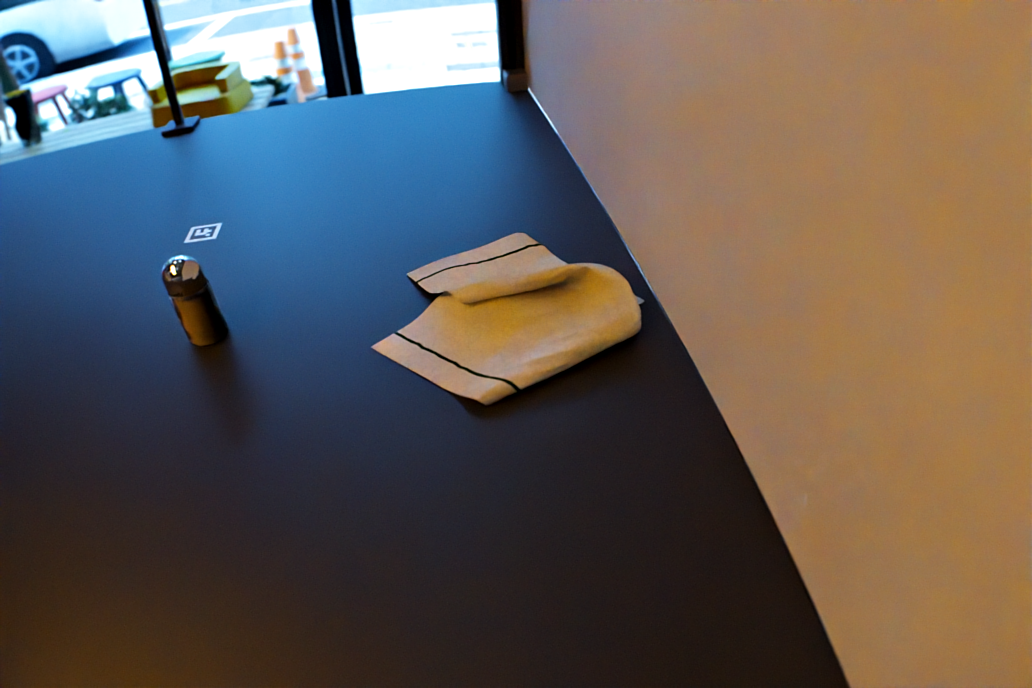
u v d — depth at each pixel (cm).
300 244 75.3
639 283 66.5
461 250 72.5
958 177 22.1
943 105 21.8
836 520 35.5
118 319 65.9
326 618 39.6
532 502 46.7
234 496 47.6
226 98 206.5
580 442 50.9
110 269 74.1
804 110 32.3
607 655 37.1
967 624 23.4
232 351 60.9
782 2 31.1
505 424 52.6
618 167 69.7
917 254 25.8
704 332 53.6
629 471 48.4
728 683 34.8
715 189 46.4
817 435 37.1
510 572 42.2
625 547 43.3
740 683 34.7
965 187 21.9
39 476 48.8
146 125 215.7
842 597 34.8
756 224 41.1
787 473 41.6
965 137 21.1
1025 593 19.9
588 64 72.9
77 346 62.6
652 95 54.9
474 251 70.9
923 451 27.0
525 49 110.7
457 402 54.7
